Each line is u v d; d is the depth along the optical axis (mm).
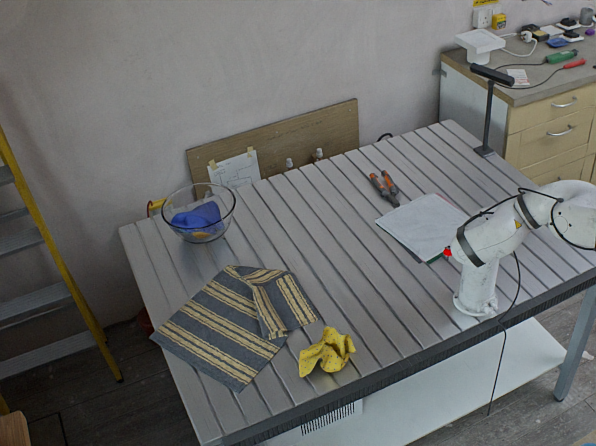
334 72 2593
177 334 1732
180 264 1960
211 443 1476
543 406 2363
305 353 1653
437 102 2942
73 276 2571
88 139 2268
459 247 1523
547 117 2600
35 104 2099
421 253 1921
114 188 2433
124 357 2699
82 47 2067
